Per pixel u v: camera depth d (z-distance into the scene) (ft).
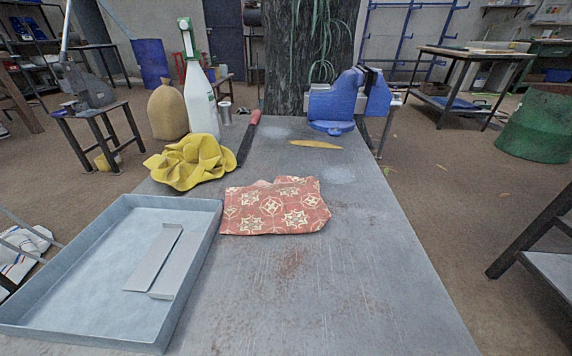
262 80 17.244
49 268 0.853
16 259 3.924
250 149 1.864
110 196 5.541
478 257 4.082
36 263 3.962
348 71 2.071
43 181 6.077
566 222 2.744
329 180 1.486
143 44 13.599
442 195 5.597
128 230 1.109
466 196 5.565
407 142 8.199
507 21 13.842
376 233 1.102
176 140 8.310
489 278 3.697
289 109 6.146
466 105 9.017
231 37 15.945
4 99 8.119
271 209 1.208
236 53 16.508
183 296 0.797
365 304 0.819
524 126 6.957
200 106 1.708
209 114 1.765
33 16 13.917
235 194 1.343
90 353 0.694
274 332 0.743
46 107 11.725
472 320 3.200
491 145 8.001
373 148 7.731
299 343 0.717
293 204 1.212
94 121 5.545
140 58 14.043
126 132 8.938
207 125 1.804
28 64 13.087
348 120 2.196
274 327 0.755
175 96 7.821
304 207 1.196
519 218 4.923
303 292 0.855
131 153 7.442
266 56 5.911
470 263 3.977
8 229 4.368
